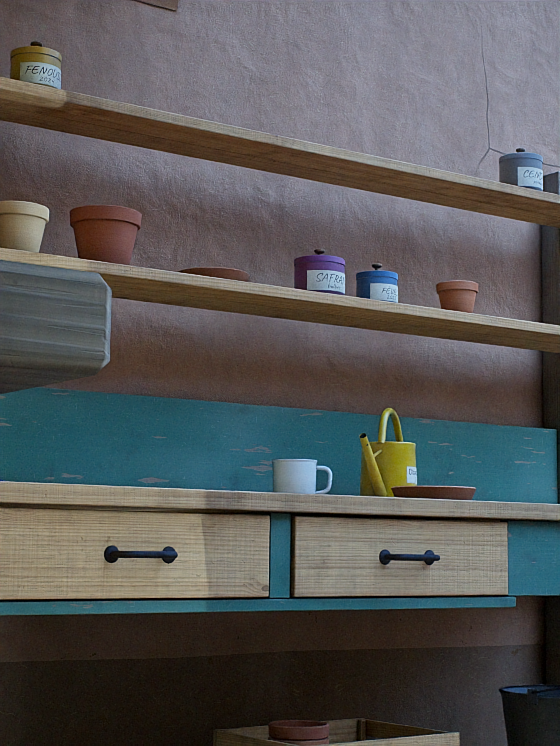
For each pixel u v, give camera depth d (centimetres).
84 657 266.6
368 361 311.8
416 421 310.8
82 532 205.8
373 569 235.2
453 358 325.9
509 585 252.9
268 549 223.8
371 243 315.2
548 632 332.3
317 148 278.8
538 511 255.8
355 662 302.3
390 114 321.8
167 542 213.6
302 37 309.6
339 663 299.9
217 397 288.8
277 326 298.9
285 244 301.8
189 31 293.1
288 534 226.9
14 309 26.3
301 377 301.2
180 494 214.0
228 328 291.8
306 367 302.2
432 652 314.5
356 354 310.1
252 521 222.6
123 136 268.5
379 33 322.3
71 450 263.0
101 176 278.2
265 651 289.7
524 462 328.0
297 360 301.0
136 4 286.5
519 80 346.5
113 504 207.5
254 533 222.6
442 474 313.6
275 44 305.3
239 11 300.7
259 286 264.3
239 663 285.9
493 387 332.1
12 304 26.3
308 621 296.4
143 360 279.8
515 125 344.2
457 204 317.5
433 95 329.8
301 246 304.2
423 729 267.0
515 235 340.8
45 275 26.8
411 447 283.2
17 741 257.5
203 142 271.7
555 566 259.7
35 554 201.3
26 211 244.3
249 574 221.3
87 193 276.0
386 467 280.4
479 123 337.4
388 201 319.0
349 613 302.6
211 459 280.1
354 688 301.5
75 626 266.1
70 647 265.1
